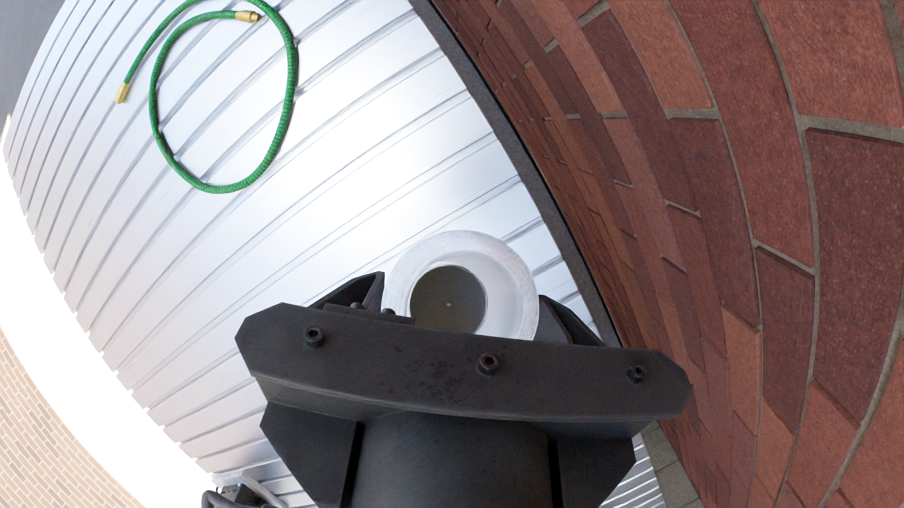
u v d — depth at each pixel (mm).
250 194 347
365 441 85
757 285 236
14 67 800
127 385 464
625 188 461
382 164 337
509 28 499
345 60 313
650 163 338
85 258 376
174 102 308
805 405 192
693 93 200
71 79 279
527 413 66
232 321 400
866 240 93
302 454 79
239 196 355
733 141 185
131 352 434
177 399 461
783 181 151
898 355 76
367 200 349
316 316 78
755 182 181
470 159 335
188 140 326
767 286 212
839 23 59
